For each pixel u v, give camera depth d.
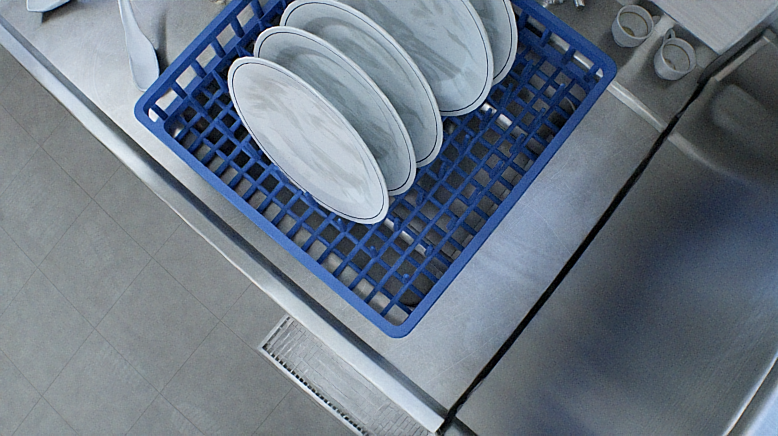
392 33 0.782
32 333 1.714
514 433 0.491
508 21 0.673
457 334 0.816
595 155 0.857
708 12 0.152
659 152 0.804
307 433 1.659
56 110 1.837
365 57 0.693
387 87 0.711
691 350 0.311
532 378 0.572
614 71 0.773
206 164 0.862
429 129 0.697
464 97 0.765
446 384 0.805
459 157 0.846
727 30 0.152
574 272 0.763
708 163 0.537
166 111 0.854
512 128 0.853
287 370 1.690
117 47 0.898
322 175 0.795
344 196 0.781
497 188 1.106
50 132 1.824
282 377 1.687
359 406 1.681
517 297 0.824
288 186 0.843
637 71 0.879
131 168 0.832
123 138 0.849
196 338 1.708
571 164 0.855
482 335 0.816
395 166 0.723
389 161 0.735
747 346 0.259
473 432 0.616
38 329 1.716
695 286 0.369
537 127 0.853
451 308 0.823
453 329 0.818
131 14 0.843
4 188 1.795
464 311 0.822
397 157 0.703
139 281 1.738
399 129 0.641
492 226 0.740
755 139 0.452
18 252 1.758
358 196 0.751
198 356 1.699
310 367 1.692
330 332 0.790
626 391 0.352
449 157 1.117
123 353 1.702
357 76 0.620
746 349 0.258
